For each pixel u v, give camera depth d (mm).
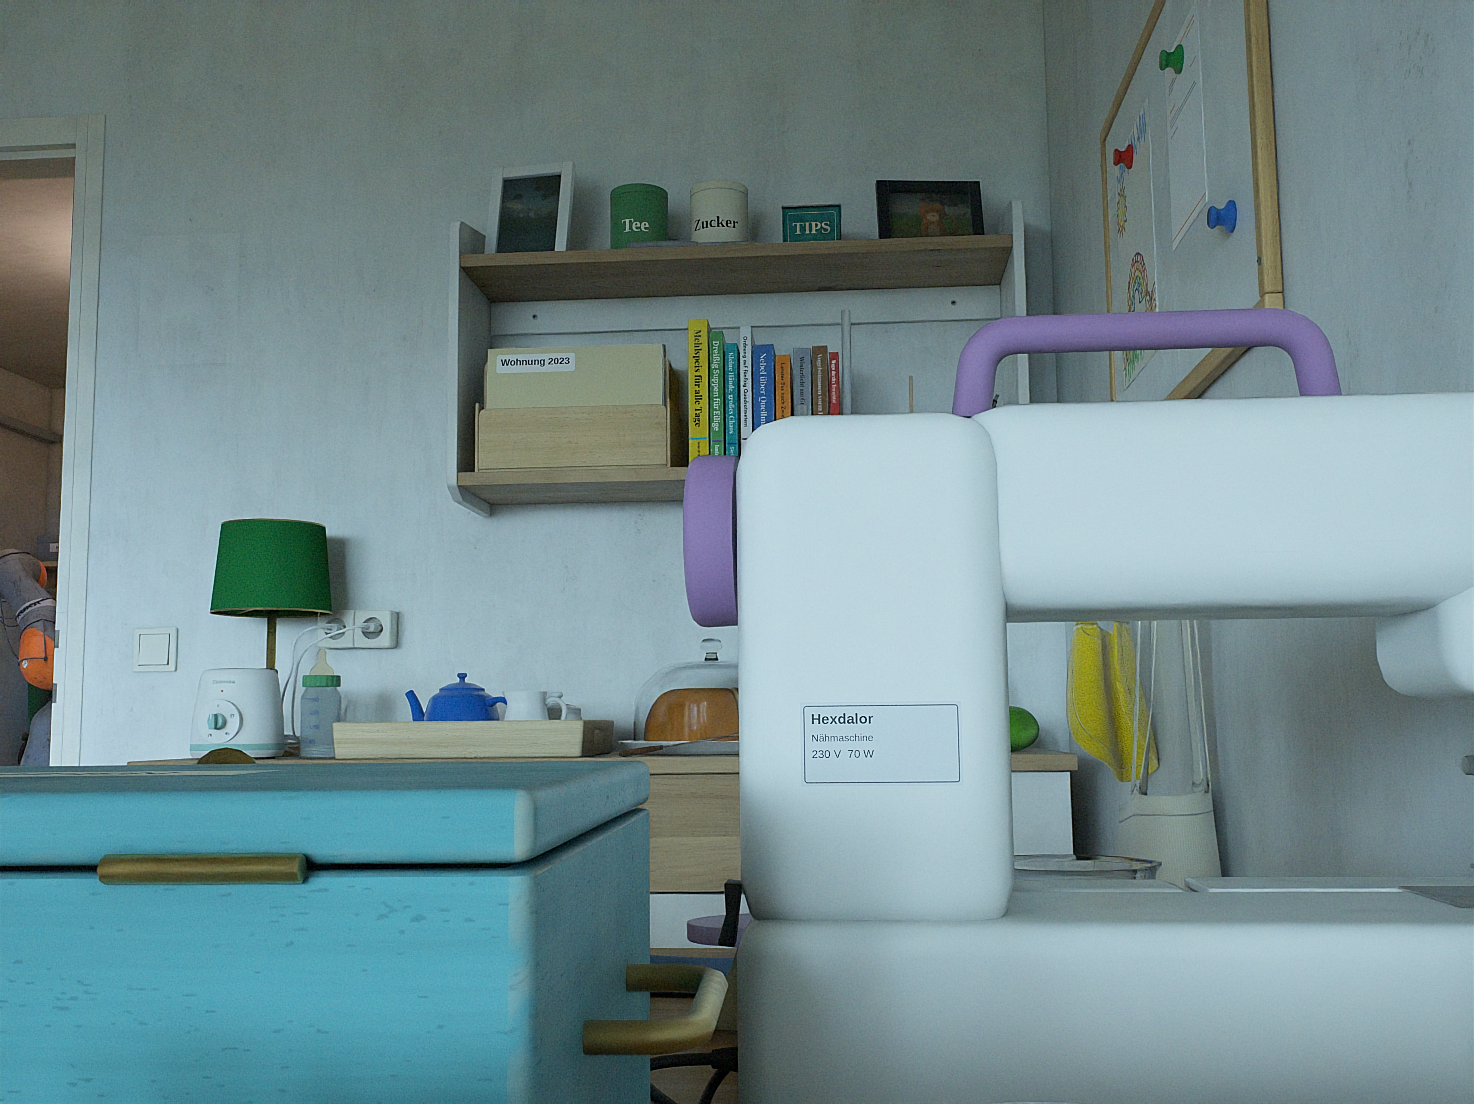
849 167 2614
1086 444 557
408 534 2607
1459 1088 501
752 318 2583
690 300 2596
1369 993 507
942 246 2358
